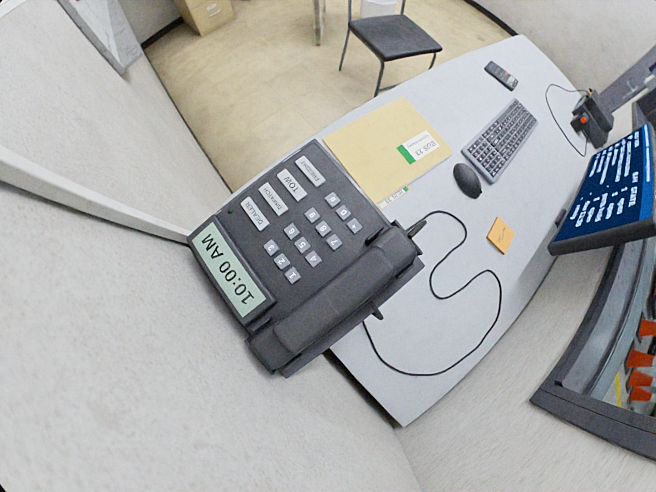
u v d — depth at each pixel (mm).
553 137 651
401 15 1045
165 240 261
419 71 1531
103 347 93
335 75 1507
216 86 1497
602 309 280
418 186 605
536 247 585
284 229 280
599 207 334
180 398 124
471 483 240
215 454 108
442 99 652
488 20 1751
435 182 607
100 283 121
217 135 1428
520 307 559
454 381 531
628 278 288
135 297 151
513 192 609
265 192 286
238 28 1619
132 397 89
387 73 1518
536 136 646
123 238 177
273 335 237
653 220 152
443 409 491
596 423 138
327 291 233
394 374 535
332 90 1483
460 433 378
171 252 258
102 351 91
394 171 601
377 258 238
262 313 259
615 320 274
